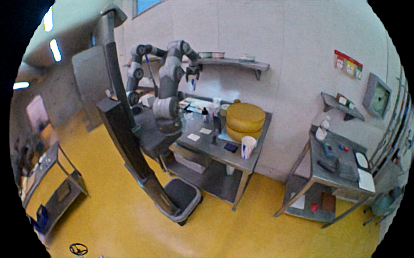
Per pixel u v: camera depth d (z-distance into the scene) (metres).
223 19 0.894
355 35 0.297
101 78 2.475
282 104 1.090
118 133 0.462
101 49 2.089
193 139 1.002
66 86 3.234
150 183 0.693
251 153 0.870
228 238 1.043
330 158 0.699
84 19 1.088
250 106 0.982
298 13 0.540
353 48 0.390
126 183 1.557
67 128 2.930
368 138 0.599
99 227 0.911
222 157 0.854
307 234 0.877
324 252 0.567
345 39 0.404
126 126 0.490
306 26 0.577
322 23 0.468
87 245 0.594
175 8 0.987
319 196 1.022
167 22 1.147
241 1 0.704
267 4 0.624
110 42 0.338
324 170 0.631
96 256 0.533
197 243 1.004
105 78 2.589
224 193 1.281
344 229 0.660
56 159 0.706
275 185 1.518
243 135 0.882
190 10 0.950
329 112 0.839
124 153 0.531
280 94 1.052
